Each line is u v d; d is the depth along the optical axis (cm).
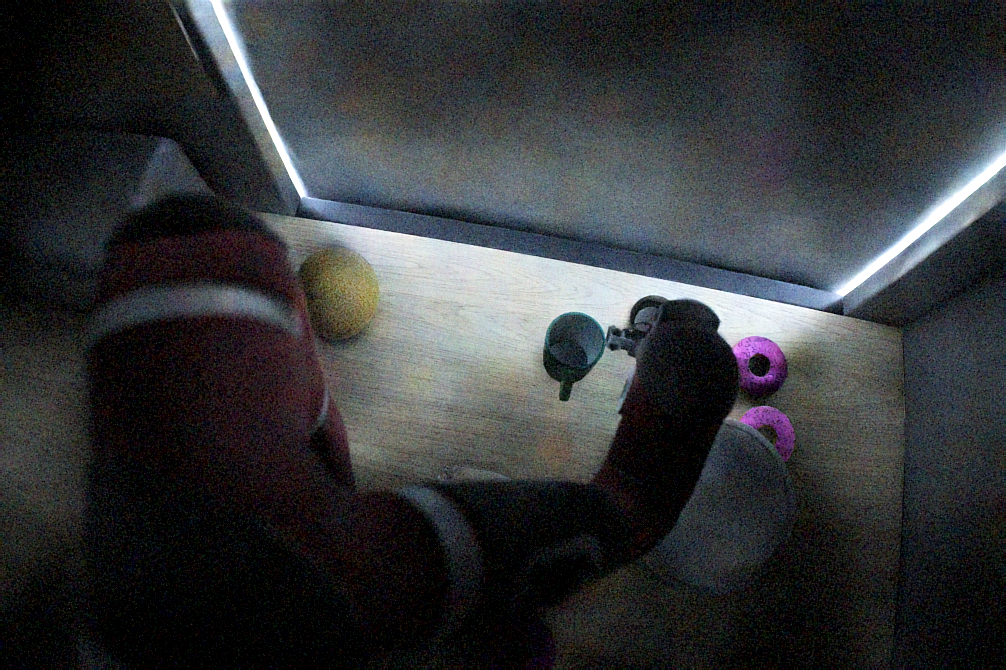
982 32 53.0
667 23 63.8
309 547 24.4
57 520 90.7
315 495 26.0
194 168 96.4
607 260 111.3
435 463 98.3
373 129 91.7
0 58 72.6
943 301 97.7
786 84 68.3
